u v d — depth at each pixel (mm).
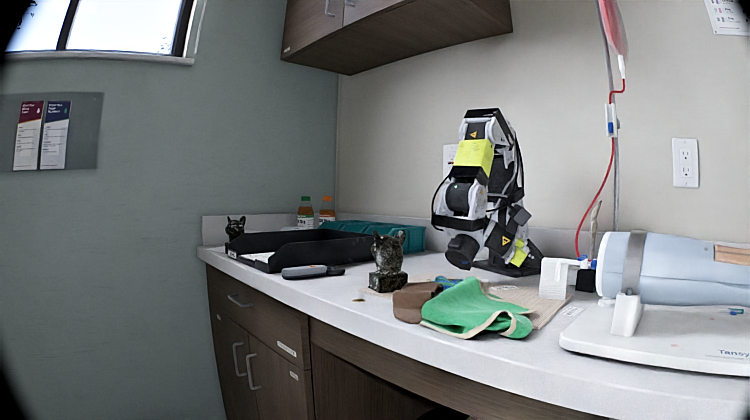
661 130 693
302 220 1355
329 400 793
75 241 857
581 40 817
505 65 996
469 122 783
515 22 954
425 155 1230
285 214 1389
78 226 864
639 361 311
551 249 910
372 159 1411
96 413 856
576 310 540
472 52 1073
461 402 485
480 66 1057
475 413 467
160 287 1077
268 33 1285
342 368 816
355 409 849
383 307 591
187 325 1145
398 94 1304
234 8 1168
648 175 729
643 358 308
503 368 384
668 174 689
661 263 342
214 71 1157
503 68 1002
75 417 789
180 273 1129
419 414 1030
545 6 876
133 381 982
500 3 913
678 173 665
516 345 422
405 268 913
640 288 362
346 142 1518
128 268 995
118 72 908
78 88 813
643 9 667
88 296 888
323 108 1498
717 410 198
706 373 256
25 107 667
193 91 1113
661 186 705
